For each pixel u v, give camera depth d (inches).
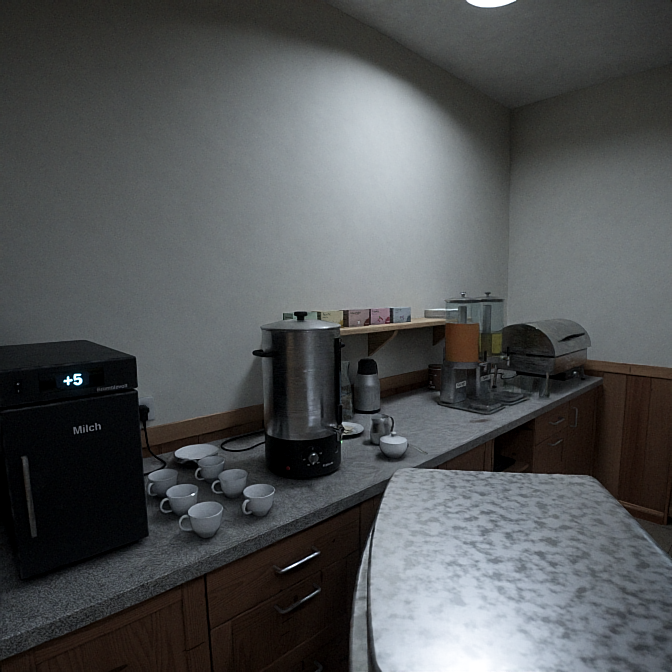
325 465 52.93
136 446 37.55
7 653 27.02
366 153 85.47
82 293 53.66
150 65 56.87
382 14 79.63
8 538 38.85
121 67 54.45
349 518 50.16
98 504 35.65
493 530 35.52
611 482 111.21
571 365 97.91
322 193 78.68
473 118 110.67
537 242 121.24
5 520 40.35
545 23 81.33
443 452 60.79
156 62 57.36
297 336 50.29
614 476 110.58
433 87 98.59
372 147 86.48
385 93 87.97
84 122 52.19
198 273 63.94
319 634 48.21
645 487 105.29
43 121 49.21
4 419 30.82
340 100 79.98
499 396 87.07
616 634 23.78
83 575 33.96
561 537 34.09
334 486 50.62
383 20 81.55
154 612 35.26
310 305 78.63
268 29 68.59
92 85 52.38
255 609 41.98
